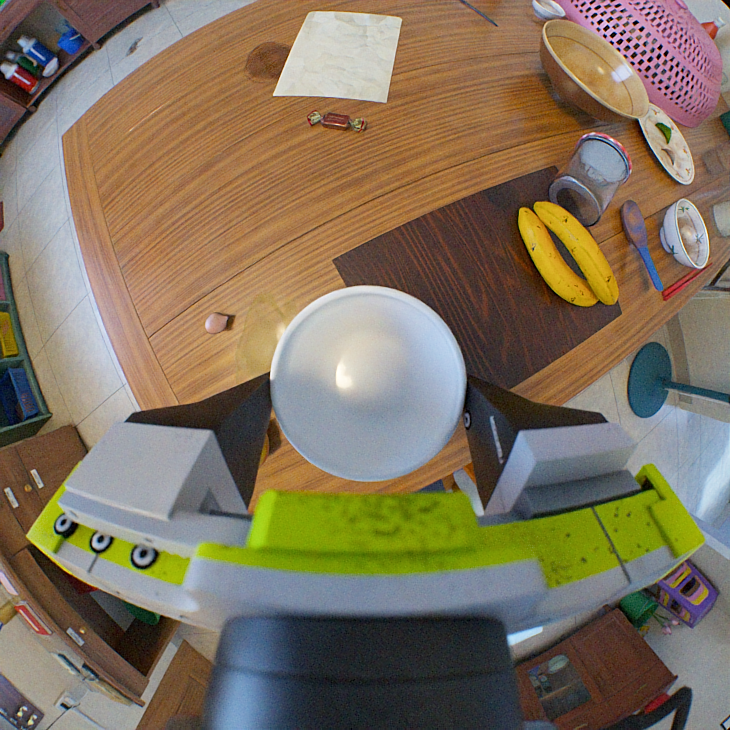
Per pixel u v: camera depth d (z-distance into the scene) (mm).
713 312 730
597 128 288
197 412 85
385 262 324
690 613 758
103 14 578
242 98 294
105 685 478
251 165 309
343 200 316
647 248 290
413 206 316
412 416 139
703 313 791
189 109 294
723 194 282
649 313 326
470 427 109
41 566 791
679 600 888
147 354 339
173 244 321
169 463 62
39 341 1089
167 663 1089
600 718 563
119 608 1096
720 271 432
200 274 327
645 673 628
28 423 959
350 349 146
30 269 1036
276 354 120
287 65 284
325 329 134
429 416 131
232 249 323
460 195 313
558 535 54
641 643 824
